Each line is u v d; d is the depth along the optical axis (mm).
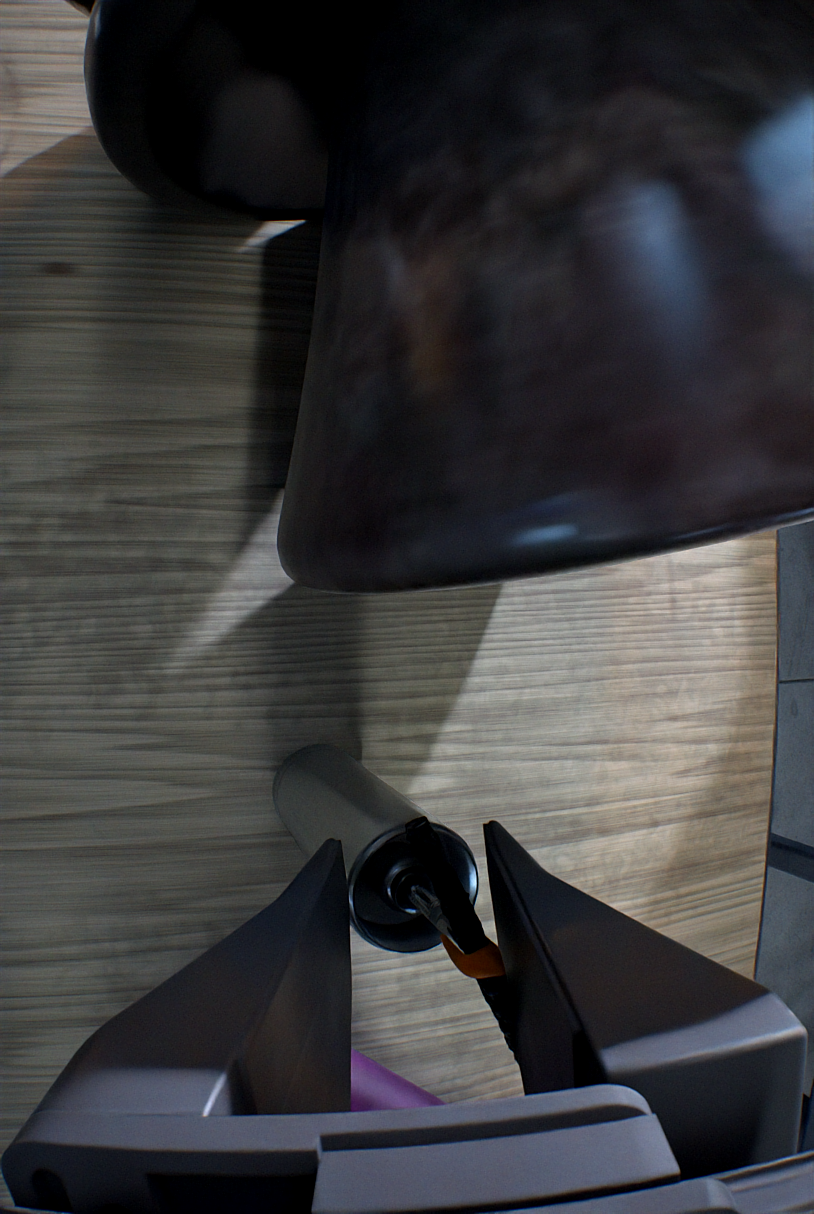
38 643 202
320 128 184
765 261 82
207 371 217
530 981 93
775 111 86
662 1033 64
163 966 213
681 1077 60
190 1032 75
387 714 235
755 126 86
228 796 219
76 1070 67
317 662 228
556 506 88
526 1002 98
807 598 1336
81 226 204
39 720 202
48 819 203
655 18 91
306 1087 89
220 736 219
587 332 89
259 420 222
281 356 224
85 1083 65
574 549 88
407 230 109
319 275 140
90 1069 67
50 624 203
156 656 213
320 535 120
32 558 202
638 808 265
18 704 201
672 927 271
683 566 270
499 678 247
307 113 176
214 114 146
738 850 281
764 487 78
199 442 216
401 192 110
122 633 210
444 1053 242
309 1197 57
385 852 152
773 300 81
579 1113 56
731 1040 61
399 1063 237
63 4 198
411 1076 238
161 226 211
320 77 172
